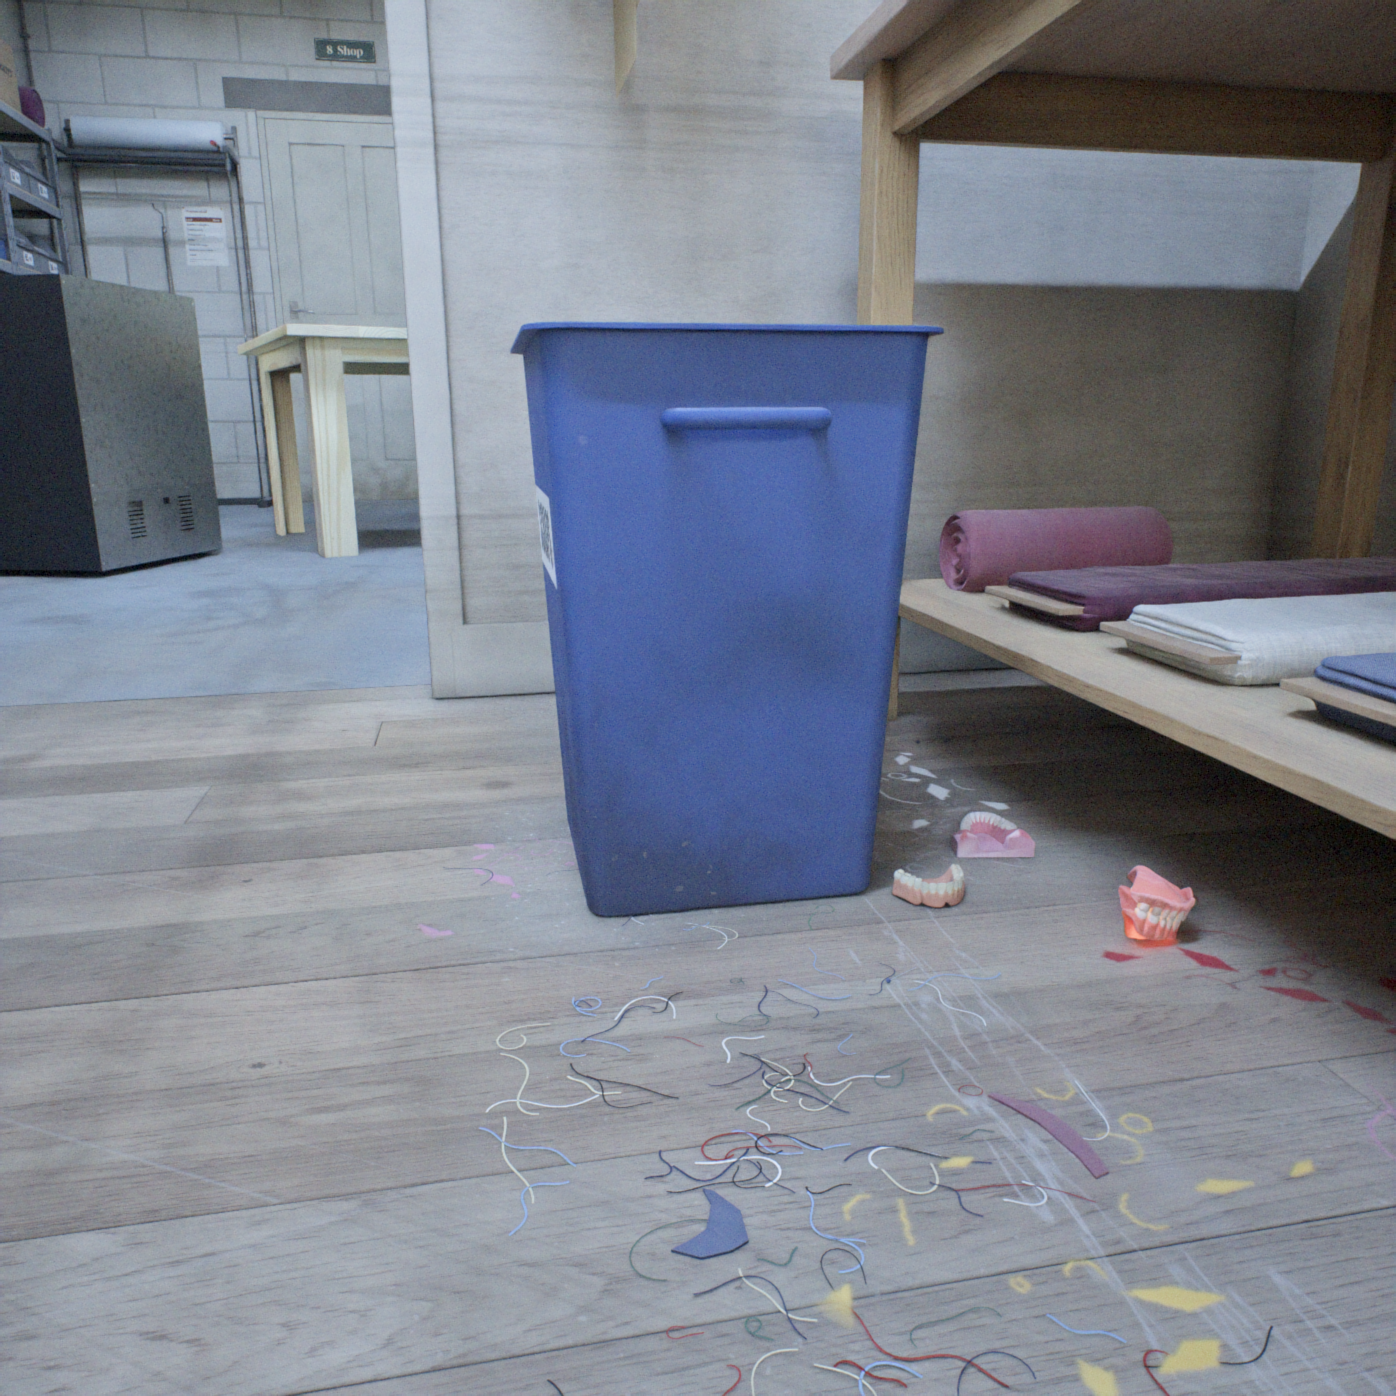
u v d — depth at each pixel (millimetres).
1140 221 1769
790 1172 629
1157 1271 555
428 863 1078
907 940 911
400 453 6172
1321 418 1820
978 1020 788
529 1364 503
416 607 2584
